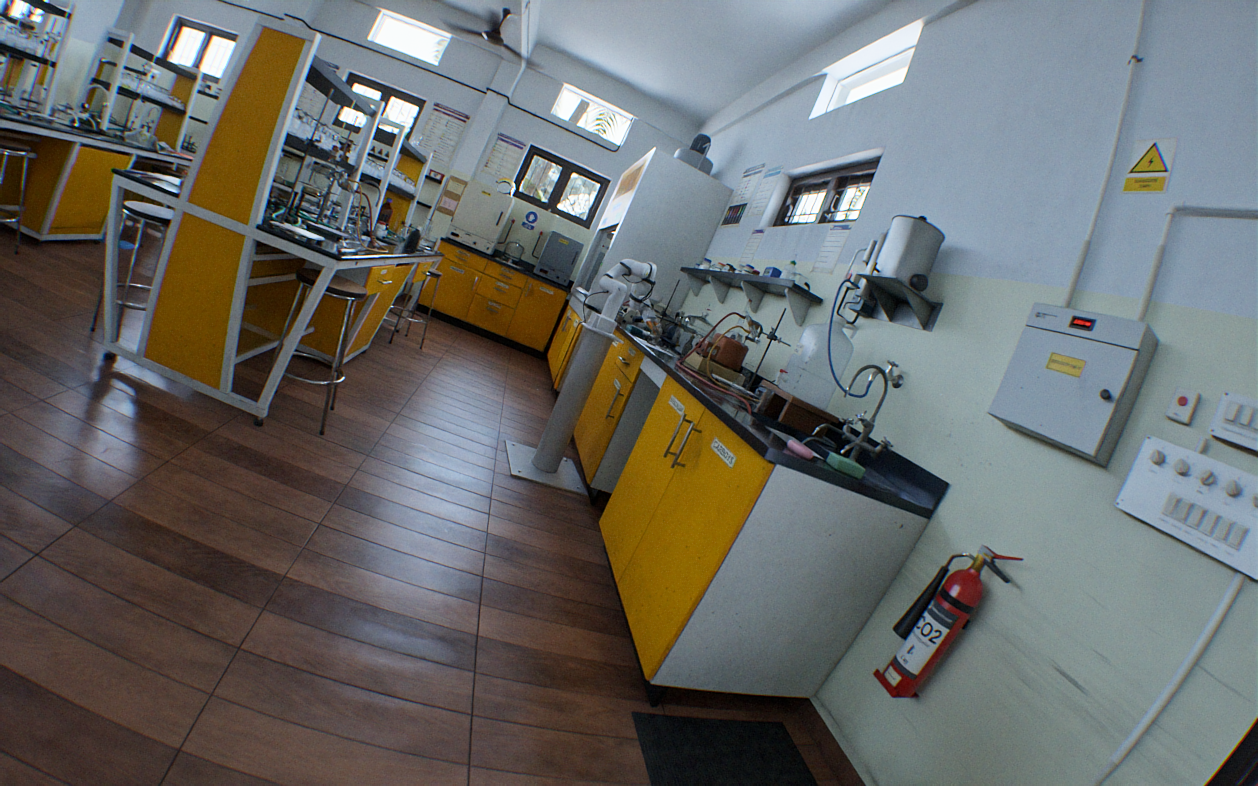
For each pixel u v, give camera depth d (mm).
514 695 1188
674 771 1125
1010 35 1545
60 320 1536
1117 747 649
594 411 2977
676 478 1639
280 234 1605
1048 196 1281
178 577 950
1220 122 742
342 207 2450
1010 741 872
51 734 464
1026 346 1159
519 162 5709
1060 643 876
